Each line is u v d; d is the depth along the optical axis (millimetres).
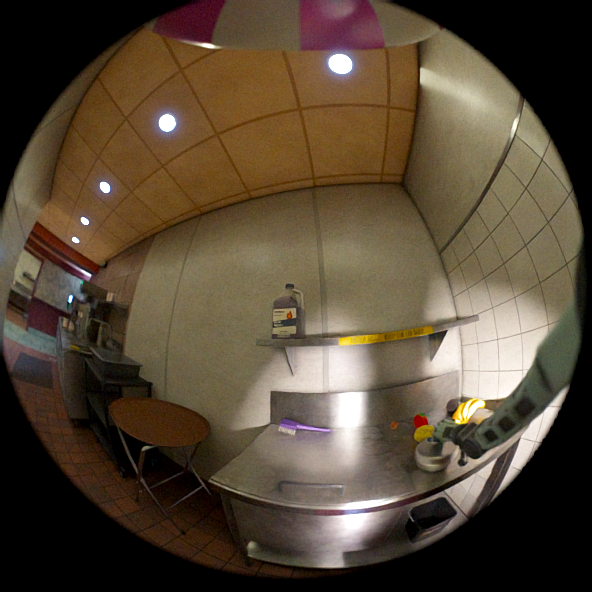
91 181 706
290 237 1161
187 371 937
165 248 1552
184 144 833
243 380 848
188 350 999
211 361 934
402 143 800
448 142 425
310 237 1122
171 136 732
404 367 680
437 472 119
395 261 915
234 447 669
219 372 894
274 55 328
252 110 692
